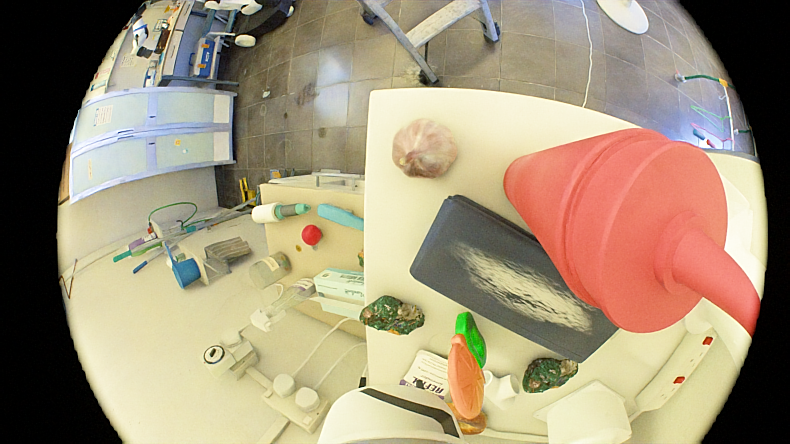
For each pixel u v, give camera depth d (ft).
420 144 0.521
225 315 1.917
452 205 0.541
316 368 1.607
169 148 3.260
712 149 0.485
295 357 1.668
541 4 2.125
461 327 0.689
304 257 1.881
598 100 2.466
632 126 0.411
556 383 0.643
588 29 1.995
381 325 0.795
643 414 0.686
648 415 0.631
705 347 0.326
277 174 4.456
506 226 0.527
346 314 1.637
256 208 1.722
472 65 2.993
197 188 5.233
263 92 4.448
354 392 0.322
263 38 3.905
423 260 0.617
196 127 3.854
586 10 1.830
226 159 5.123
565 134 0.503
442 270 0.606
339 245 1.689
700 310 0.253
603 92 2.377
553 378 0.627
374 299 0.918
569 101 2.672
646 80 1.895
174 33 1.800
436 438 0.182
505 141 0.570
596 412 0.582
